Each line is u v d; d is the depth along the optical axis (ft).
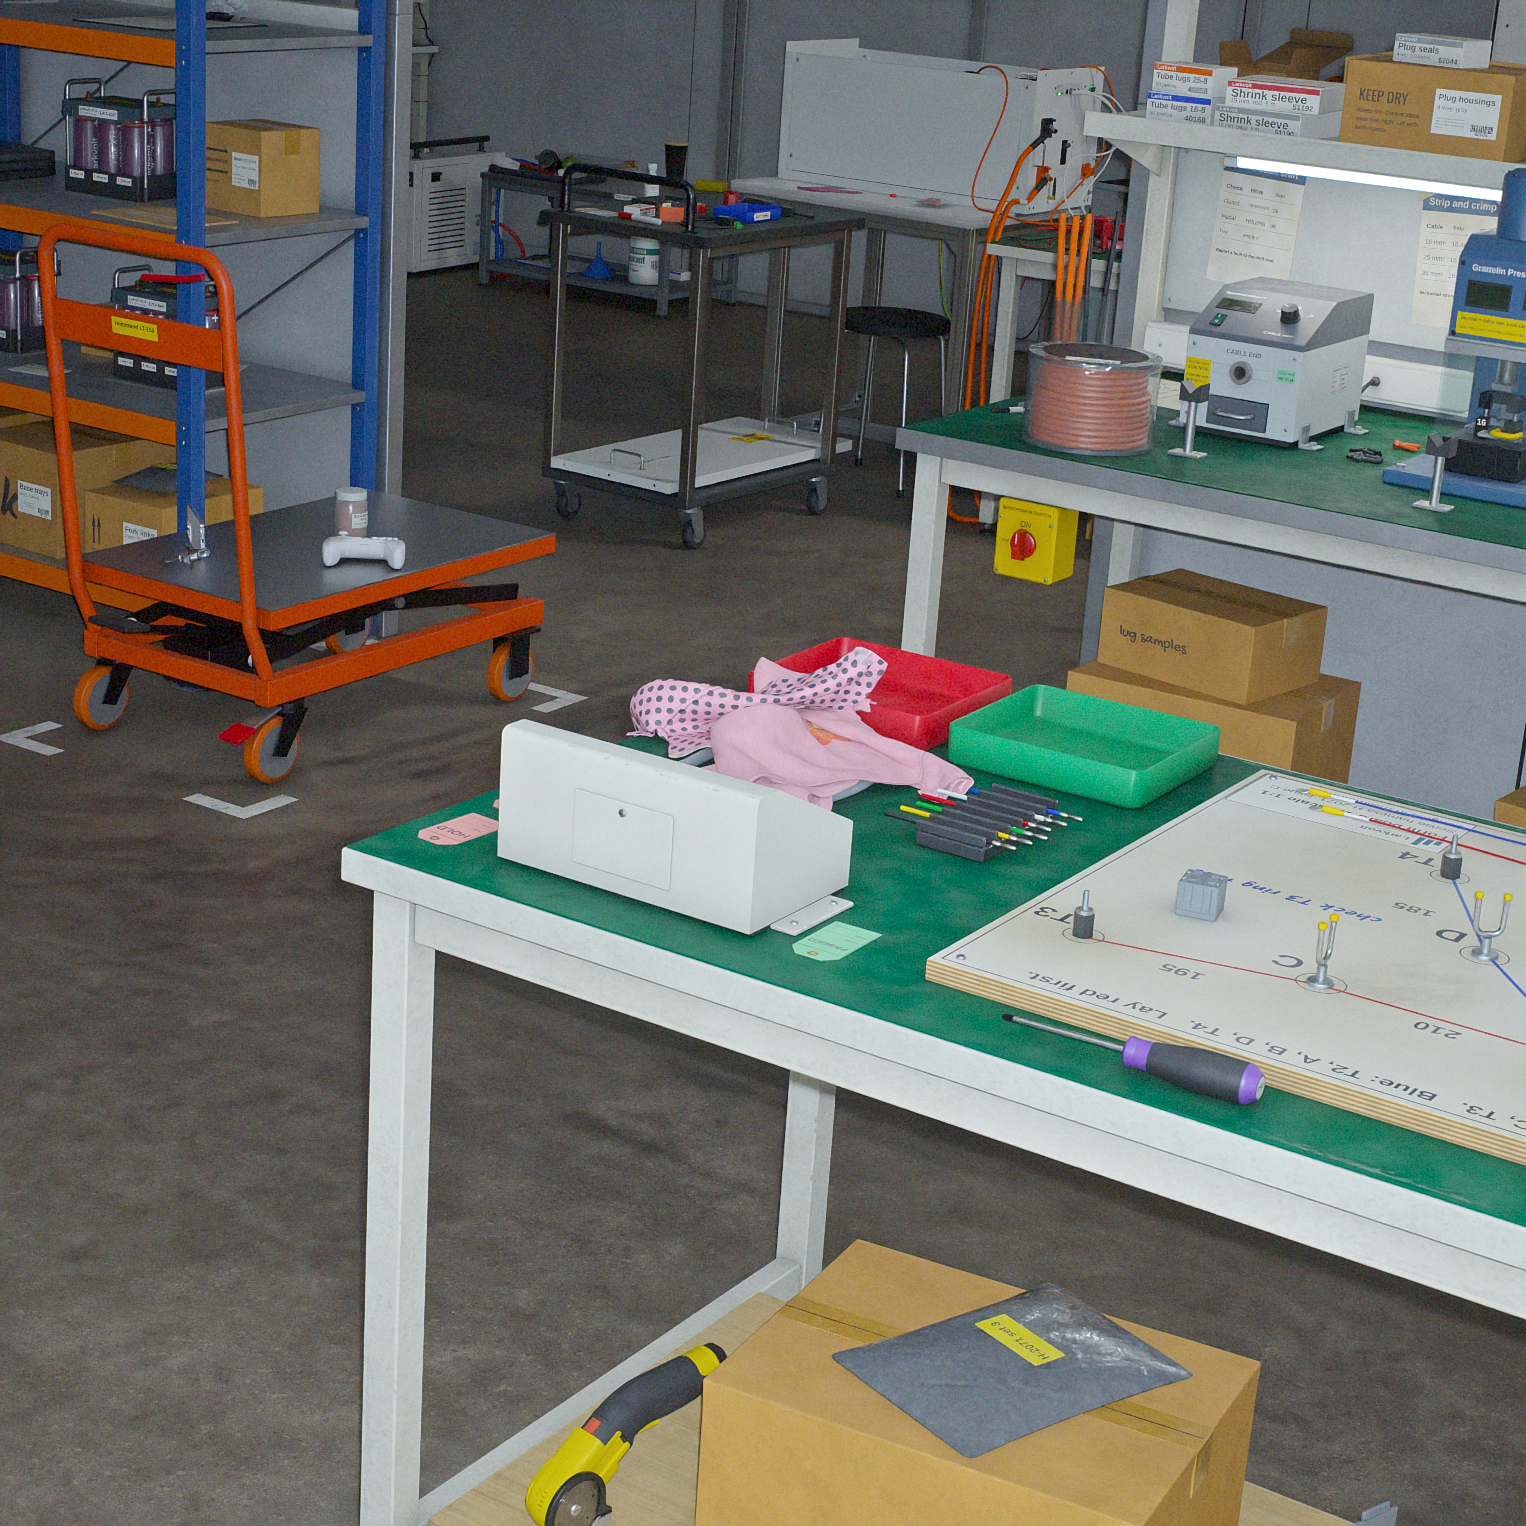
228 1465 9.933
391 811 16.432
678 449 23.634
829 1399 8.207
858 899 7.764
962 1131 12.869
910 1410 8.038
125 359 18.850
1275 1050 6.820
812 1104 10.240
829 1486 8.153
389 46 18.546
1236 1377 8.473
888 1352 8.278
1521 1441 10.638
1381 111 13.968
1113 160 31.299
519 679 18.555
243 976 14.018
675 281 33.983
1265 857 8.128
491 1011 13.807
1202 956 7.369
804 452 23.885
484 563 17.867
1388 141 13.991
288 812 16.304
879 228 25.029
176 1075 12.897
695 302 21.926
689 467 22.329
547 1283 11.301
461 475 24.720
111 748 17.177
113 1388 10.359
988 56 31.861
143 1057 13.056
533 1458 8.992
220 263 15.487
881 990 7.167
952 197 25.097
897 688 9.650
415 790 16.806
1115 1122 6.676
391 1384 8.399
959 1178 12.417
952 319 24.813
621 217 22.354
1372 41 29.352
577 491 23.461
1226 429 14.178
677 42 34.144
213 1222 11.603
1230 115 14.435
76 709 17.309
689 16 33.963
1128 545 16.113
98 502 18.652
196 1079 12.871
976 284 32.621
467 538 18.146
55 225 16.084
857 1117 12.938
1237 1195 6.642
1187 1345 8.636
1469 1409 10.834
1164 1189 6.752
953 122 24.919
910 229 24.850
